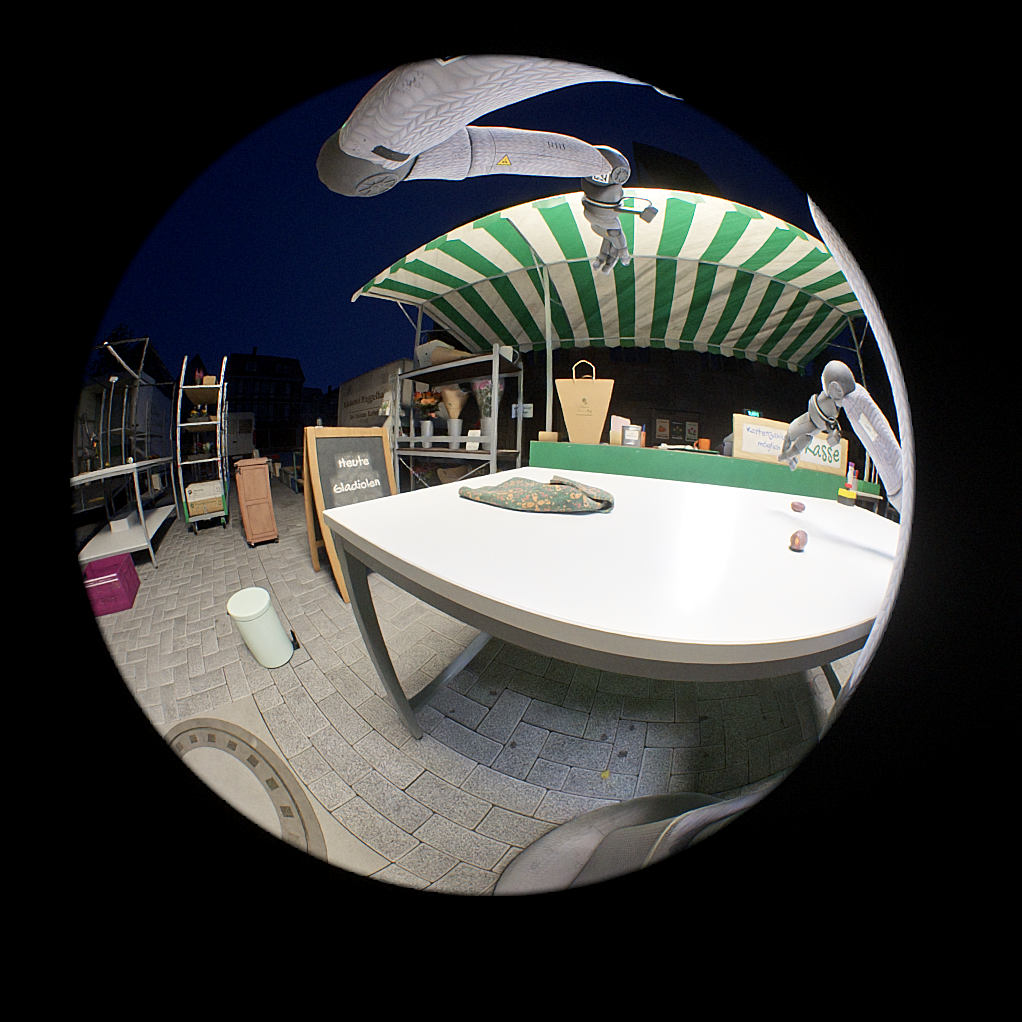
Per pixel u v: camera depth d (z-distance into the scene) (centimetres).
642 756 25.6
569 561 18.8
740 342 127.8
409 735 40.2
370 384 502.3
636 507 35.1
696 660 7.4
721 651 6.6
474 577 16.4
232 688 24.5
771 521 21.1
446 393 177.6
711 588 11.6
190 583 56.7
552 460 112.2
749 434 63.8
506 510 33.9
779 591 7.7
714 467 74.4
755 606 7.8
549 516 31.3
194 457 111.2
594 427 103.1
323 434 106.5
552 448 111.6
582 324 204.0
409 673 67.3
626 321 178.5
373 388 495.1
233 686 25.7
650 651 9.0
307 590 104.0
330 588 111.9
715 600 10.2
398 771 26.0
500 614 14.0
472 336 258.8
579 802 15.9
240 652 42.6
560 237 95.9
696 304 116.7
